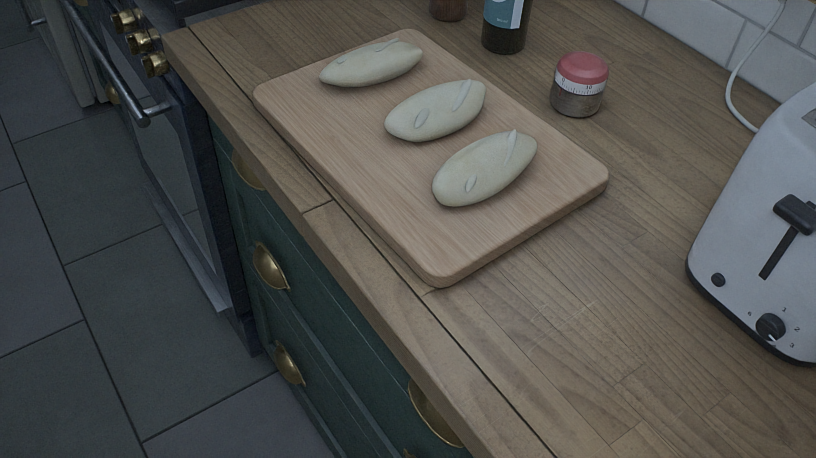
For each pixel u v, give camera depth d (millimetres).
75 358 1591
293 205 701
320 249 683
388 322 606
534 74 873
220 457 1443
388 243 660
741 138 801
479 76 827
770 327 560
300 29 926
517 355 586
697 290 641
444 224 657
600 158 766
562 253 667
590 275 649
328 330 990
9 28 2556
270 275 1044
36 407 1501
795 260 528
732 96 859
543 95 843
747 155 546
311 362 1138
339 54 849
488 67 879
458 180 653
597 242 678
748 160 542
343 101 783
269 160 743
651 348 595
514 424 541
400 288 630
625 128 804
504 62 889
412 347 587
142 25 1038
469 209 672
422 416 676
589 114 812
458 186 653
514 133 687
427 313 612
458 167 658
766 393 567
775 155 514
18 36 2519
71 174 2016
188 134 1051
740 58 873
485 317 612
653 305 627
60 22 1948
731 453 529
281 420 1508
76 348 1610
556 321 611
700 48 918
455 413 554
